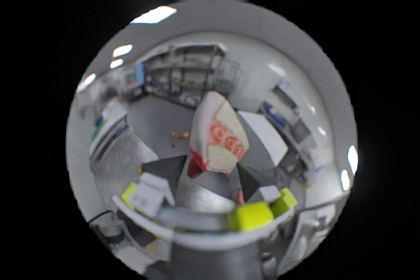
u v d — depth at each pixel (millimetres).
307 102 545
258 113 1619
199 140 58
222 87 1560
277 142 624
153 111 1596
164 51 661
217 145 67
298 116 942
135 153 231
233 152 89
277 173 1505
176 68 1414
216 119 57
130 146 235
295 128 1090
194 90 1911
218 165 84
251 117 720
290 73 444
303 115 820
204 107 54
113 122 213
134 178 178
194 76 1545
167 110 1738
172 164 61
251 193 55
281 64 433
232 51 725
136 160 219
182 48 701
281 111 1212
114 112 252
